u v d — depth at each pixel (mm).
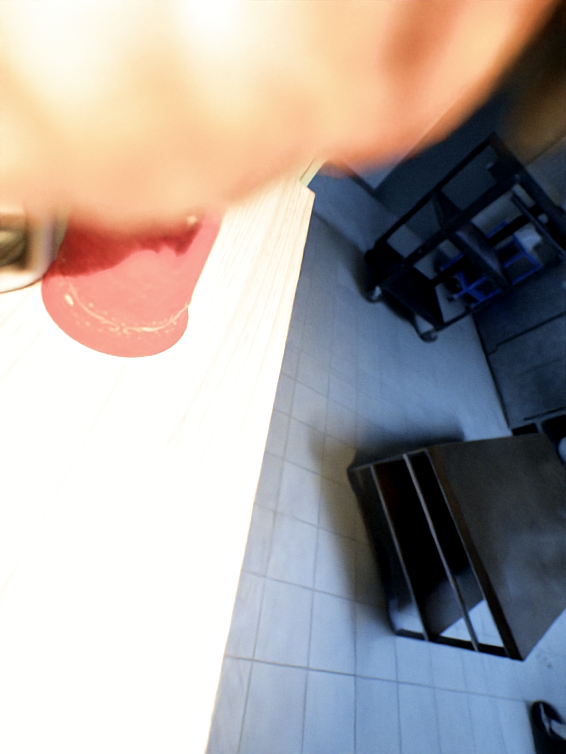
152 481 153
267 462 1218
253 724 832
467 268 3259
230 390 203
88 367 161
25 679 105
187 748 118
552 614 1034
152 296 144
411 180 3309
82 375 158
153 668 123
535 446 1617
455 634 1342
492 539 1040
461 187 3282
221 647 139
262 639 934
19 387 141
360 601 1167
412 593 1127
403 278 2356
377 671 1081
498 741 1219
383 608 1208
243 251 278
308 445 1369
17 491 125
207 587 146
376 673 1076
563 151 2919
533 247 3230
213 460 175
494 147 1775
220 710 808
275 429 1311
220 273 248
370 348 2018
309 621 1032
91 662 115
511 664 1441
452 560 1301
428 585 1168
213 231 134
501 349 3008
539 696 1447
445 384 2376
